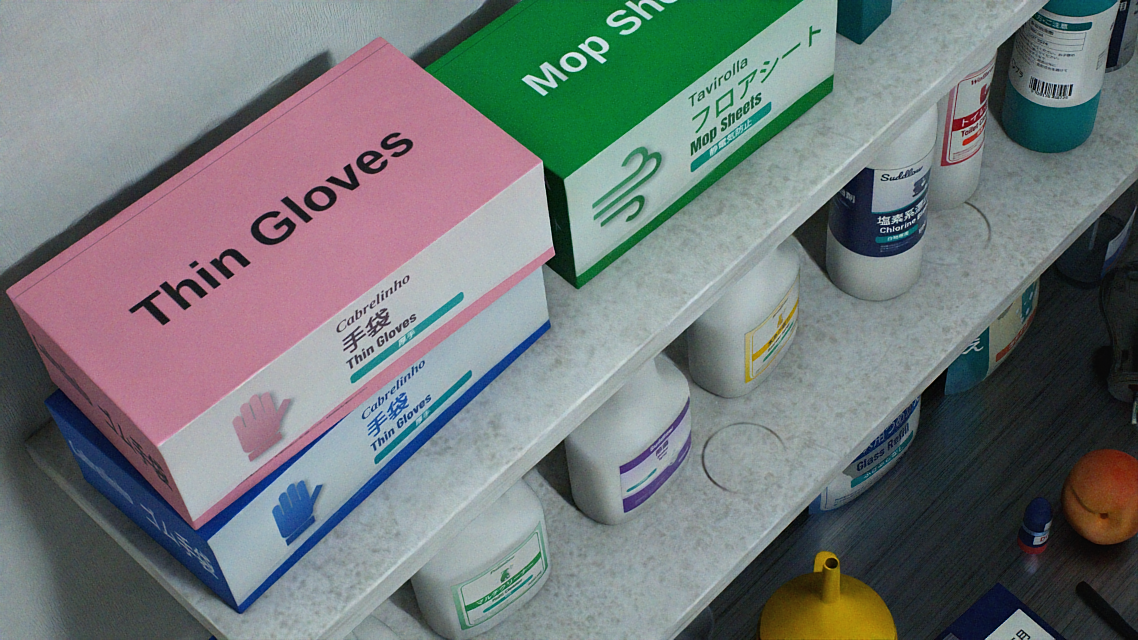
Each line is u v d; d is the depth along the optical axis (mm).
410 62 913
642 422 1209
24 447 974
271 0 928
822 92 1061
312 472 880
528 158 870
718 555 1259
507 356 966
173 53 898
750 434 1315
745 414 1325
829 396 1328
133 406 803
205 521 845
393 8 1001
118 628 1127
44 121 861
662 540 1270
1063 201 1417
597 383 961
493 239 877
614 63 971
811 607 1591
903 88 1066
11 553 1014
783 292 1280
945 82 1076
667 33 981
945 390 1781
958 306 1366
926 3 1105
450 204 857
